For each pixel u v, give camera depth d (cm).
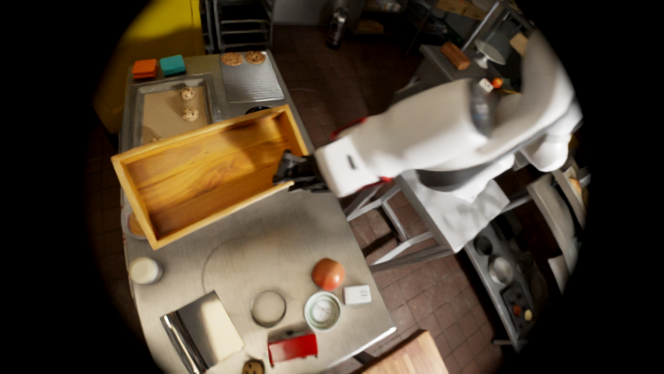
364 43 296.2
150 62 74.8
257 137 44.3
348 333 54.6
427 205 78.1
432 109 22.2
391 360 52.8
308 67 240.0
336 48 268.5
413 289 155.1
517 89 242.4
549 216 98.8
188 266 52.4
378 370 51.0
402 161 26.2
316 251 62.5
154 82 73.0
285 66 231.5
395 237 171.0
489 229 166.8
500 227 170.8
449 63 140.5
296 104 209.3
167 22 101.5
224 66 84.5
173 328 42.2
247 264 56.4
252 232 60.5
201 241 55.9
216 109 76.2
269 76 87.9
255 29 199.4
